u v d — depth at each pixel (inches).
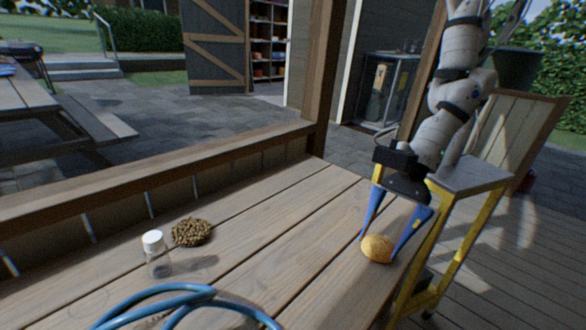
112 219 23.22
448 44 21.23
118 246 20.99
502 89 90.42
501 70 96.43
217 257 20.84
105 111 96.03
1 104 60.11
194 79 187.70
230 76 197.90
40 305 16.36
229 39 184.61
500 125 95.10
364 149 129.92
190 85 187.65
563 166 132.47
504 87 97.35
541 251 74.48
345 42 140.23
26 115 66.03
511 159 96.18
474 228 41.06
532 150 90.62
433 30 69.20
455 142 35.13
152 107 160.34
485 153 101.02
